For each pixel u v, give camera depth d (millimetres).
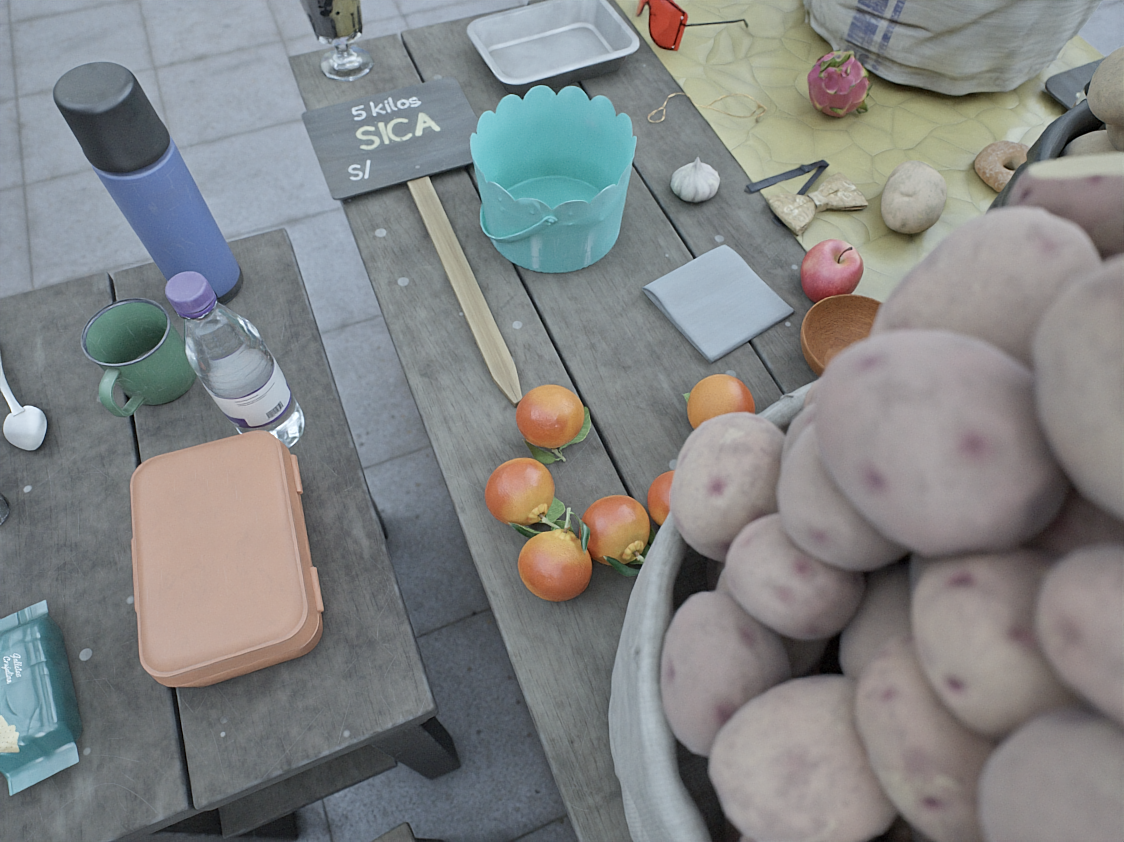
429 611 1484
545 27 1113
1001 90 1043
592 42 1112
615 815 603
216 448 677
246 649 594
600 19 1110
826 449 283
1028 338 292
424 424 783
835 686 324
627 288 879
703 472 417
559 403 709
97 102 625
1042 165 339
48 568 694
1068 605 216
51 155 2106
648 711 399
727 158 995
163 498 651
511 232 840
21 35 2375
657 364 825
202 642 591
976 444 241
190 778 610
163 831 824
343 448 764
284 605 607
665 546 457
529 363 822
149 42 2373
